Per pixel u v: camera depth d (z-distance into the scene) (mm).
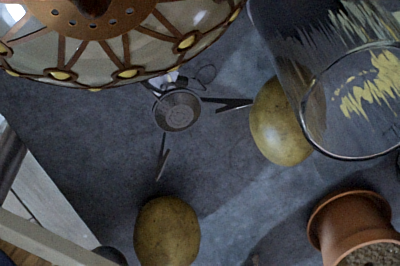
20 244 655
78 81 334
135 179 746
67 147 711
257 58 681
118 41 301
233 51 673
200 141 729
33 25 292
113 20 638
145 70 334
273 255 840
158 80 643
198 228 738
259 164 757
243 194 779
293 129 648
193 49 340
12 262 660
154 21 299
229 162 750
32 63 318
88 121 696
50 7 279
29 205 1874
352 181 790
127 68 321
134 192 756
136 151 725
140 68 325
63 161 720
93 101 684
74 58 307
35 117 685
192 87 690
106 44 300
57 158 717
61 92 673
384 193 807
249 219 802
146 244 721
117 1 279
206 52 670
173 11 300
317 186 787
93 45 301
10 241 651
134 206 767
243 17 654
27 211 1886
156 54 320
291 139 653
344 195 796
